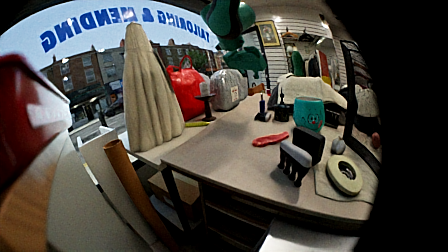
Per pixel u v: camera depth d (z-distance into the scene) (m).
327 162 0.135
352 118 0.112
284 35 1.325
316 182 0.130
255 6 1.341
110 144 0.418
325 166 0.142
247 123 0.437
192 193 0.737
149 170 1.149
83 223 0.087
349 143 0.118
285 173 0.183
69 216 0.069
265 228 0.308
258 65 0.313
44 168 0.062
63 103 0.145
